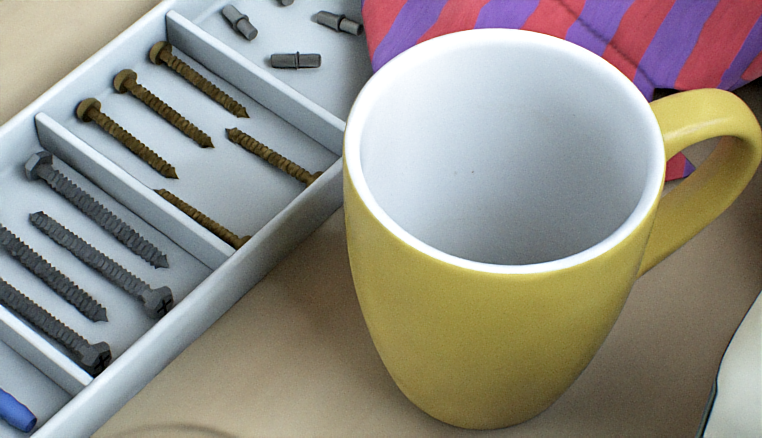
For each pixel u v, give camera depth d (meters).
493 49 0.504
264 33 0.640
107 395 0.532
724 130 0.494
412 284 0.466
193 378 0.554
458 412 0.524
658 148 0.476
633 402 0.551
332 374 0.555
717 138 0.618
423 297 0.468
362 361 0.559
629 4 0.599
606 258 0.456
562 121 0.519
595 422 0.546
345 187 0.477
